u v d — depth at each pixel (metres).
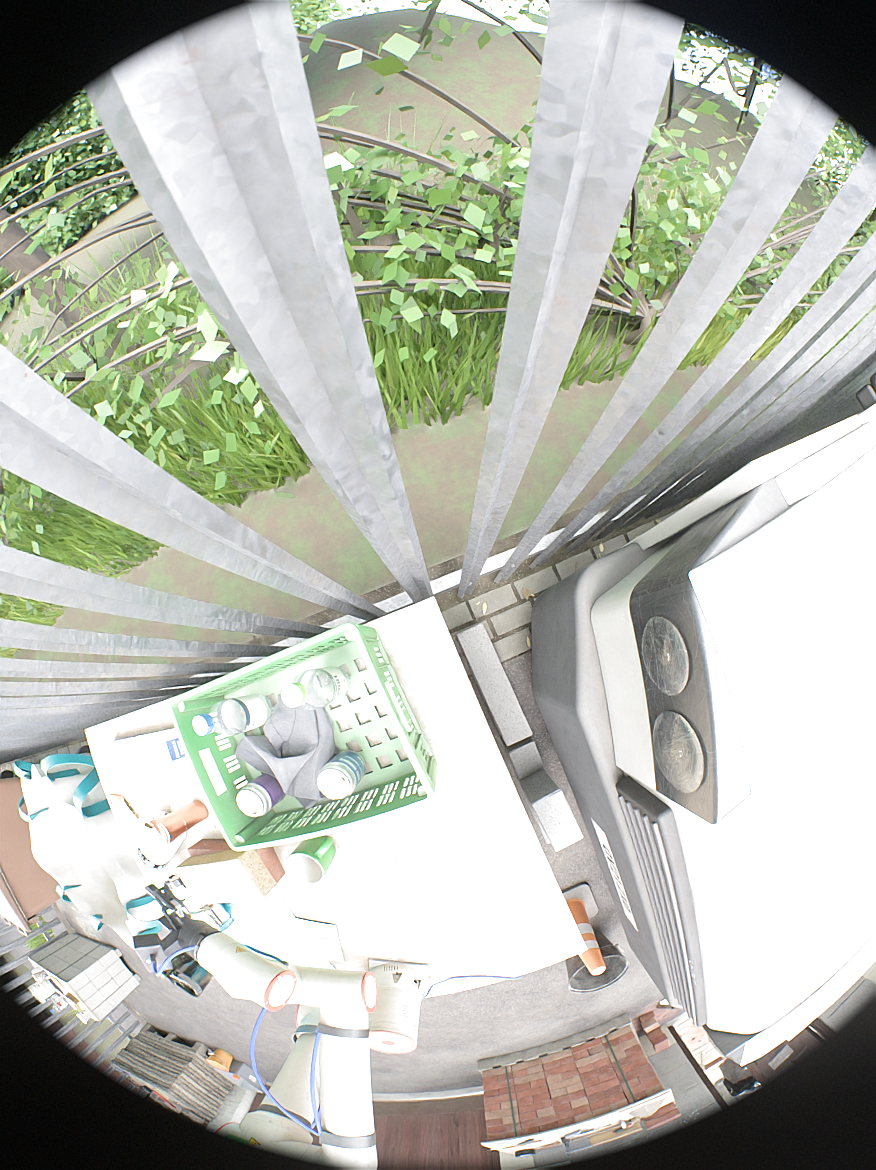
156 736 0.552
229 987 0.426
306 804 0.560
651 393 0.318
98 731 0.609
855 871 0.195
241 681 0.560
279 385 0.156
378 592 1.453
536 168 0.083
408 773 0.600
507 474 0.422
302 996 0.244
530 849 0.569
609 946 0.901
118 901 0.633
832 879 0.210
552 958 0.488
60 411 0.092
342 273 0.117
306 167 0.061
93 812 0.553
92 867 0.685
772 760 0.290
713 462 0.826
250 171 0.054
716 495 0.458
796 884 0.233
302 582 0.503
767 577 0.332
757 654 0.319
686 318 0.195
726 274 0.150
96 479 0.145
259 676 0.585
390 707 0.479
